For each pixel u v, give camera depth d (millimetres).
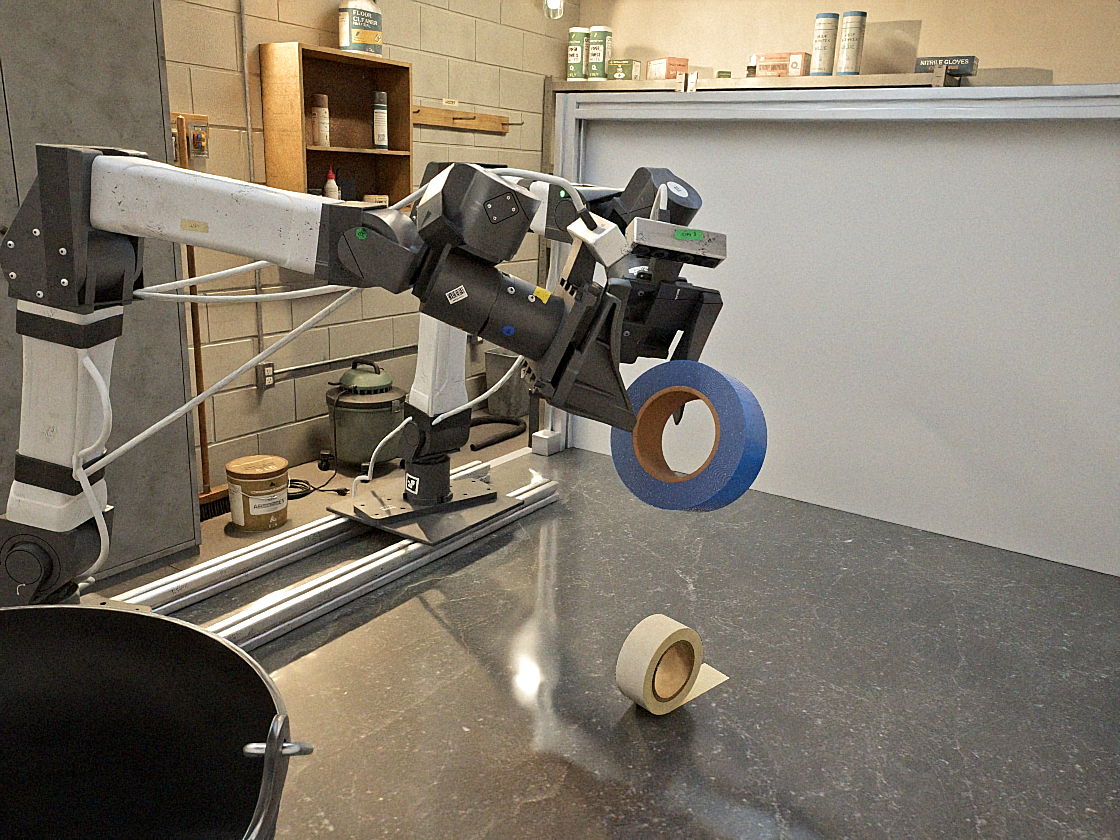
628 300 855
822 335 1374
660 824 715
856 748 822
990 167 1206
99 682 554
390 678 899
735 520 1352
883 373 1335
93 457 784
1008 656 997
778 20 4610
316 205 679
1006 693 925
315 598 1001
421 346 1176
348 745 794
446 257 687
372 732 813
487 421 4787
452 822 707
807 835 711
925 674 952
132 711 551
